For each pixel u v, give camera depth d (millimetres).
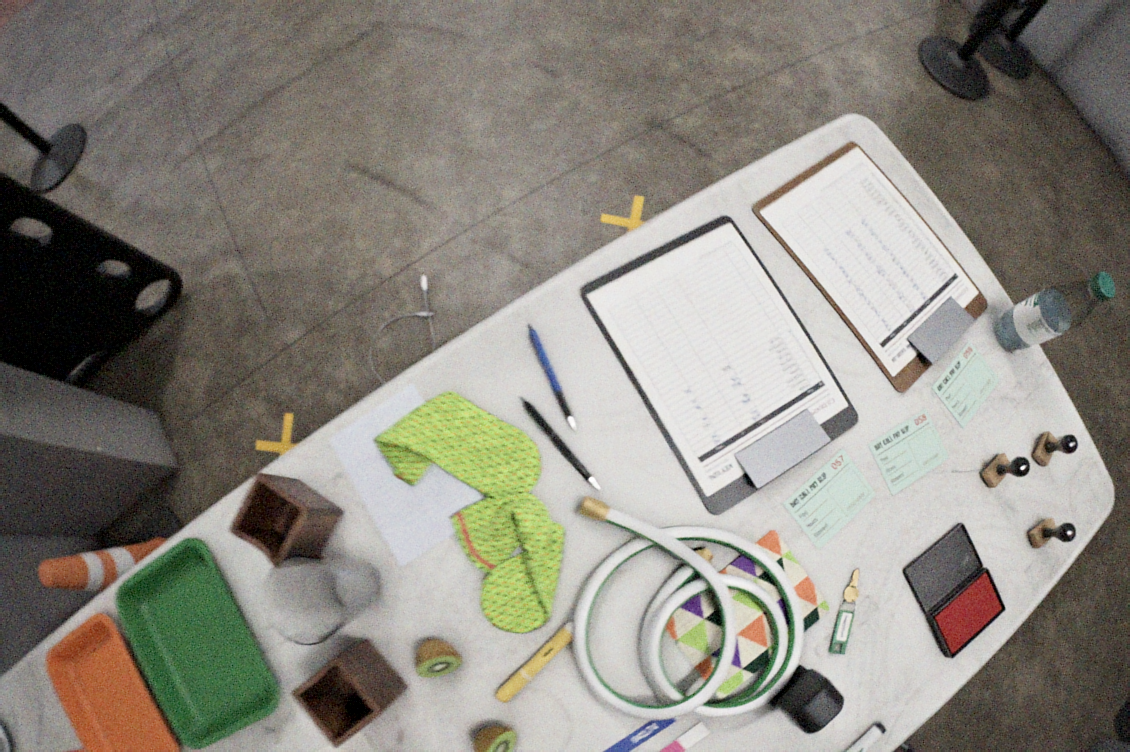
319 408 1423
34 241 866
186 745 554
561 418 684
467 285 1495
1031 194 1625
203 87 1634
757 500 670
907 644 637
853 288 722
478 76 1634
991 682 1311
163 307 1442
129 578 593
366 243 1514
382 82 1628
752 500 670
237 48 1669
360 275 1495
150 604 617
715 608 641
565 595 645
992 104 1700
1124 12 1264
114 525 1338
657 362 695
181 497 1364
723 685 623
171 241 1511
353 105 1609
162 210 1533
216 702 597
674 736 614
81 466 1034
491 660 627
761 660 629
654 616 620
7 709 565
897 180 765
